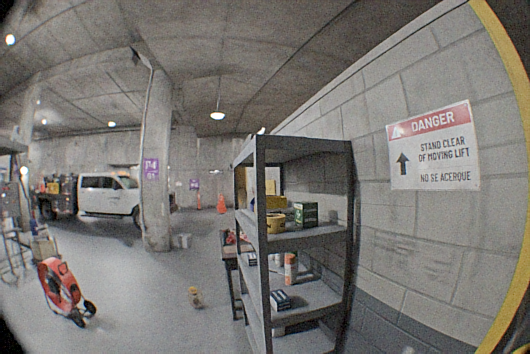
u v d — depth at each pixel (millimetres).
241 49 2633
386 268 628
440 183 443
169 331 1345
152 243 3653
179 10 1433
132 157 10133
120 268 2504
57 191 4058
